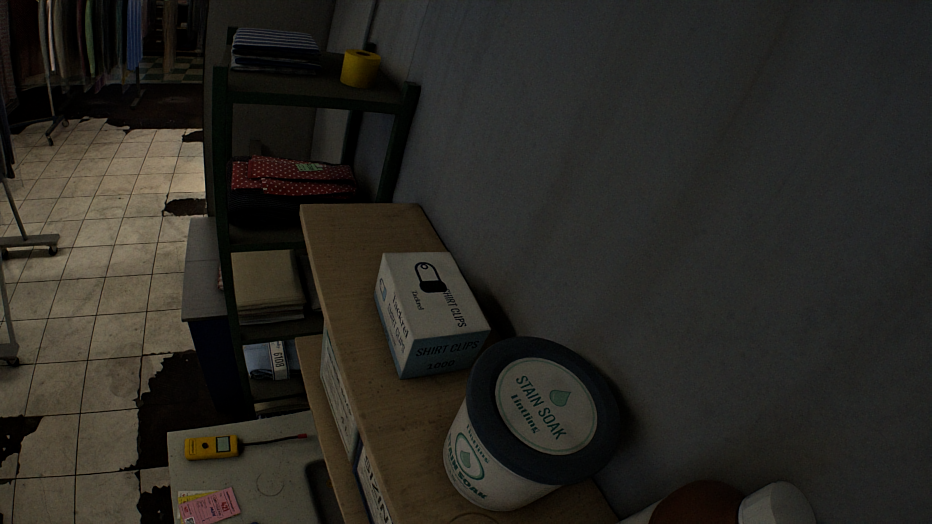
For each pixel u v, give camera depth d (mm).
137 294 1939
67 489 1027
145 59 4692
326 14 1318
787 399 220
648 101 311
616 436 282
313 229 554
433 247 616
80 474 1107
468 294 442
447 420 388
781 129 220
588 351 388
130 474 1231
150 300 1952
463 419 299
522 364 321
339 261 521
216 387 1480
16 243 1610
